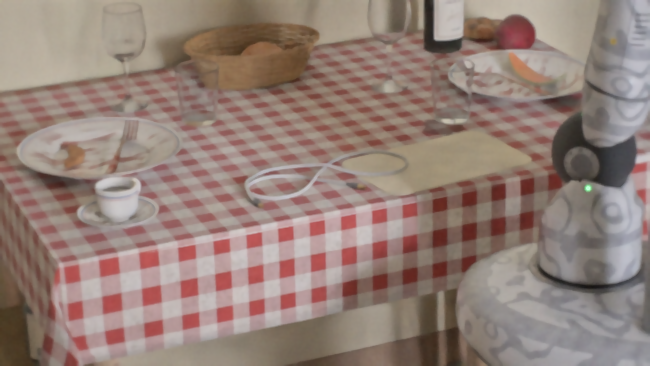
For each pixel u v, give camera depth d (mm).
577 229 2178
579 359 2088
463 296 2229
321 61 3085
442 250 2537
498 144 2671
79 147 2654
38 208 2471
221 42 3048
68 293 2309
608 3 2090
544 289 2208
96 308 2334
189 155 2659
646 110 2137
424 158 2621
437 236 2524
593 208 2172
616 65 2103
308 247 2440
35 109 2871
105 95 2932
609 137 2137
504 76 2925
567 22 3408
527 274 2250
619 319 2125
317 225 2434
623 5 2076
